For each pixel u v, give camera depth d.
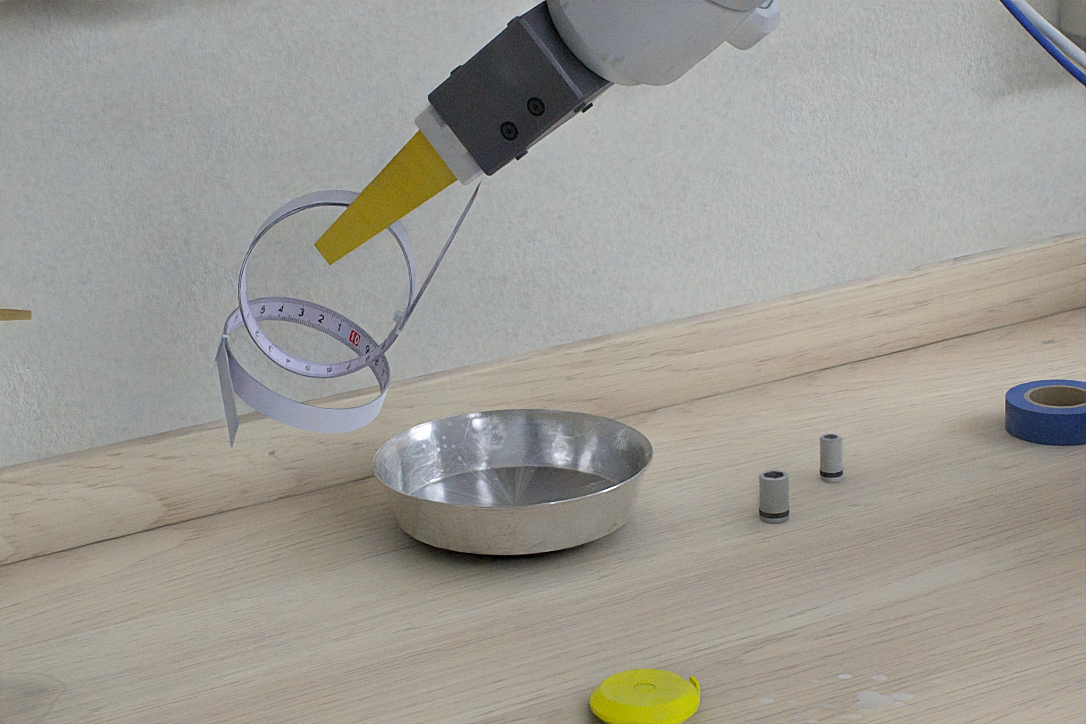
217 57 1.436
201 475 1.478
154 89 1.422
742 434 1.580
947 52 1.690
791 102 1.638
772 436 1.574
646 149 1.592
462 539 1.388
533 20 1.092
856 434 1.572
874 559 1.392
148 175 1.433
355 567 1.409
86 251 1.425
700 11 1.066
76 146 1.407
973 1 1.691
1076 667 1.258
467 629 1.328
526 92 1.101
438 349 1.553
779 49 1.623
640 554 1.411
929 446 1.548
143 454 1.457
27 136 1.392
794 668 1.270
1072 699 1.226
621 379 1.607
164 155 1.434
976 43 1.701
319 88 1.472
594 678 1.268
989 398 1.623
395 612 1.351
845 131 1.665
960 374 1.667
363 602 1.365
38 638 1.338
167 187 1.440
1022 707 1.220
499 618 1.339
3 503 1.422
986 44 1.705
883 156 1.685
